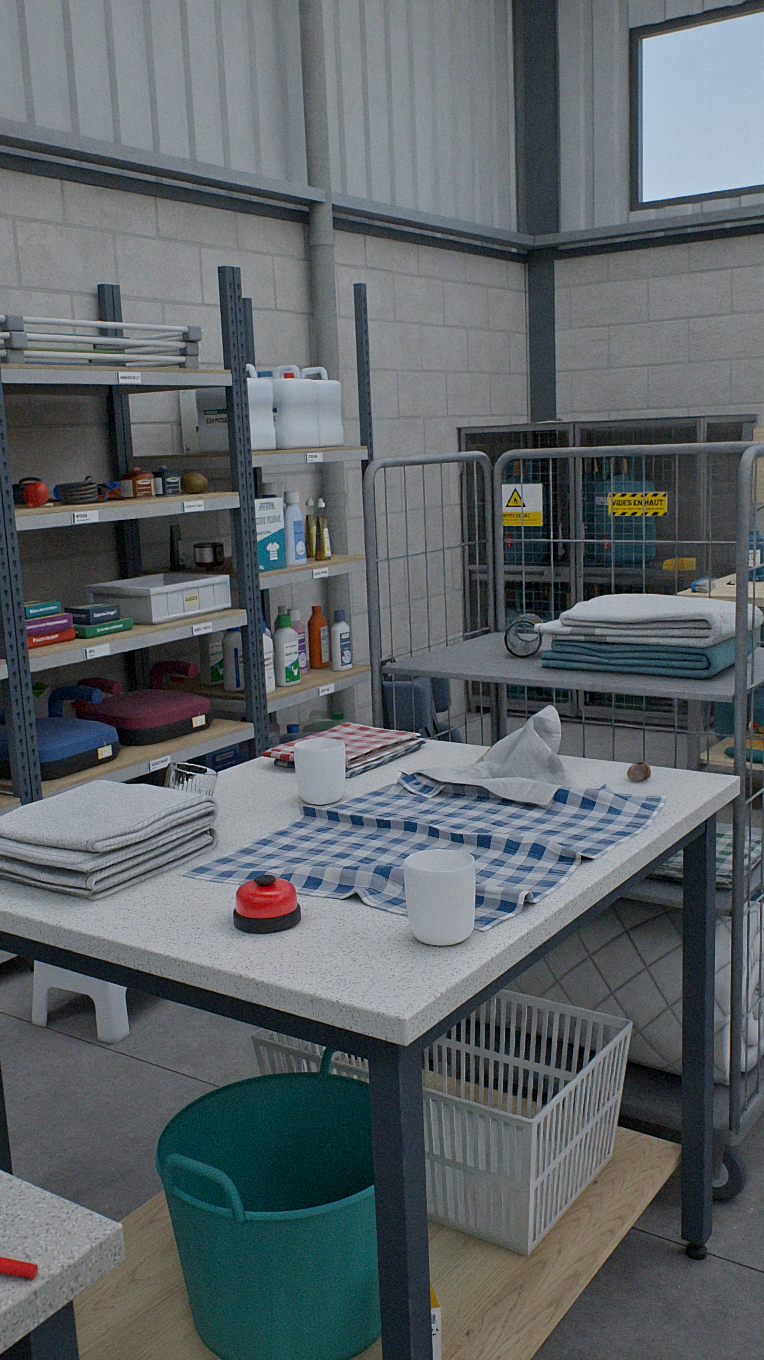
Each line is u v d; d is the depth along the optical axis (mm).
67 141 4138
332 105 5541
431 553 6408
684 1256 2291
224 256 4973
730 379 6449
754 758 4814
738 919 2269
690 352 6538
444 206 6347
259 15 5106
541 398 7059
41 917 1625
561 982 2573
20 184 4143
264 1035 2250
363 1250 1751
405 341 6065
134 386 4431
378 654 2622
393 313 5964
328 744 2115
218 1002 1503
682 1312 2147
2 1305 889
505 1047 2712
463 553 6666
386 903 1615
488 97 6657
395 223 5885
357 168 5726
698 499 5849
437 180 6290
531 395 7090
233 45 4995
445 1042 2442
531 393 7088
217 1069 3049
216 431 4381
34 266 4215
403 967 1424
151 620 4004
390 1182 1393
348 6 5581
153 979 1562
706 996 2167
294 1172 2056
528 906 1590
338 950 1479
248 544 4281
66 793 1929
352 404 5751
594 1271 1976
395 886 1655
